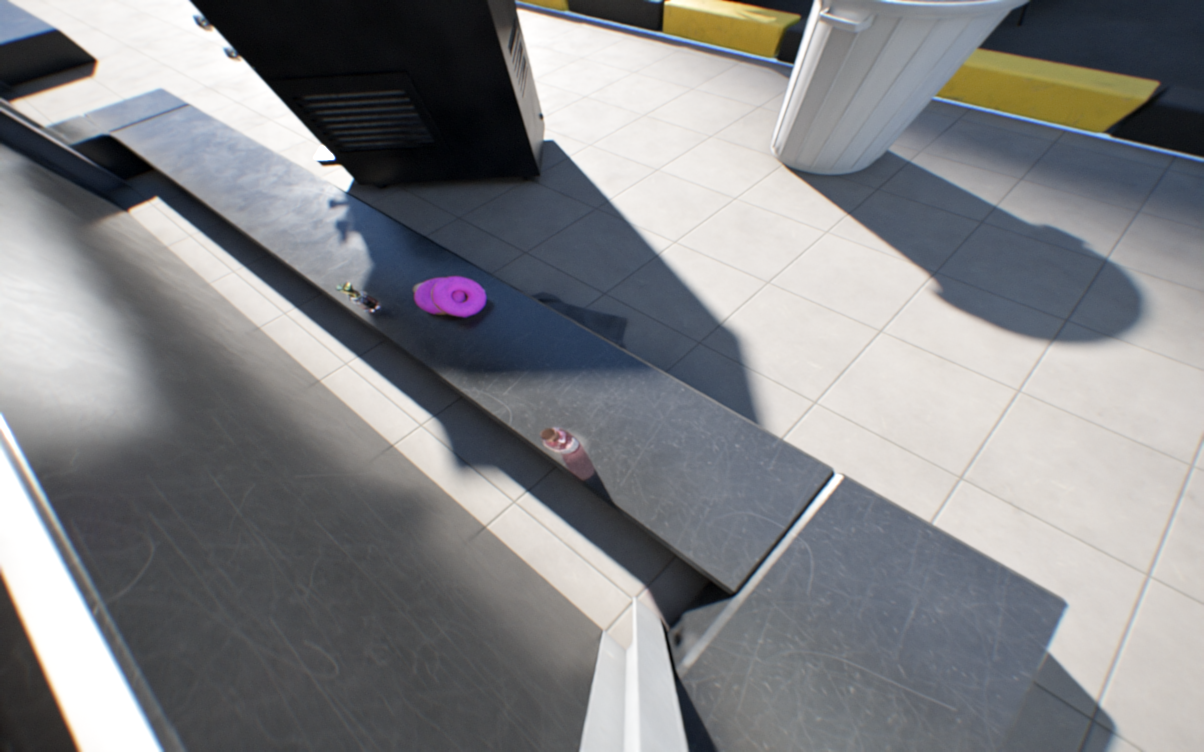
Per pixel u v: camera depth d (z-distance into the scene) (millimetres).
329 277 856
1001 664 464
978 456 726
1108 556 634
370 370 891
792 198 1127
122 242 885
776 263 1000
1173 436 728
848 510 560
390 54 844
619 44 1712
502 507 721
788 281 967
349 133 1021
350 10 764
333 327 962
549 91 1525
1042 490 690
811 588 513
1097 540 647
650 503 578
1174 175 1098
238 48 825
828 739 438
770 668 473
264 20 777
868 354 849
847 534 544
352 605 326
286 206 996
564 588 648
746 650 483
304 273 866
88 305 510
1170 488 682
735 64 1564
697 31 1641
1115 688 552
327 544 377
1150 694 547
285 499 399
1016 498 686
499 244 1087
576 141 1334
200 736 187
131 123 1265
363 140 1042
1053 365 814
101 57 1922
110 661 197
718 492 582
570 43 1742
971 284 935
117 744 180
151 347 515
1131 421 746
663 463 608
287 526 364
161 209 1249
